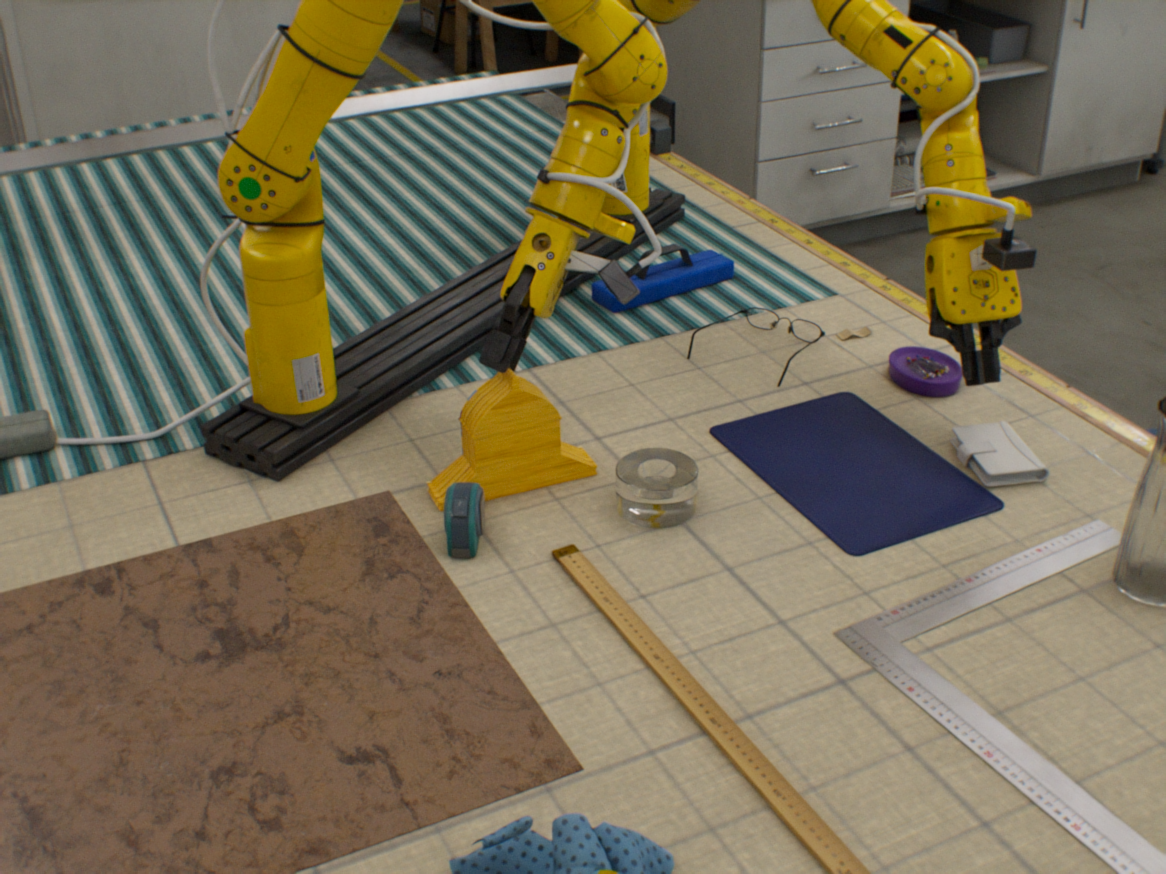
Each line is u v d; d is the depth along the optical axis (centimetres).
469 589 139.1
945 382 170.8
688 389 175.0
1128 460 158.7
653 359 182.3
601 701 124.2
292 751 118.8
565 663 128.9
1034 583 138.4
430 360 175.8
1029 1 449.5
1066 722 120.7
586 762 117.5
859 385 175.3
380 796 114.1
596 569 140.6
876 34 156.0
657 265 201.4
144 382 178.5
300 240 153.3
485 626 133.8
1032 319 397.3
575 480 156.6
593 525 148.7
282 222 154.4
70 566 143.2
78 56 370.4
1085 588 137.6
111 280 207.3
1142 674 126.0
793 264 208.9
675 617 134.7
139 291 203.6
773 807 112.1
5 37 358.9
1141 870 105.6
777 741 119.4
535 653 130.2
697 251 213.5
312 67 138.0
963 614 134.1
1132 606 134.9
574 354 183.6
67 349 187.2
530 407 149.6
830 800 113.2
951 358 176.3
